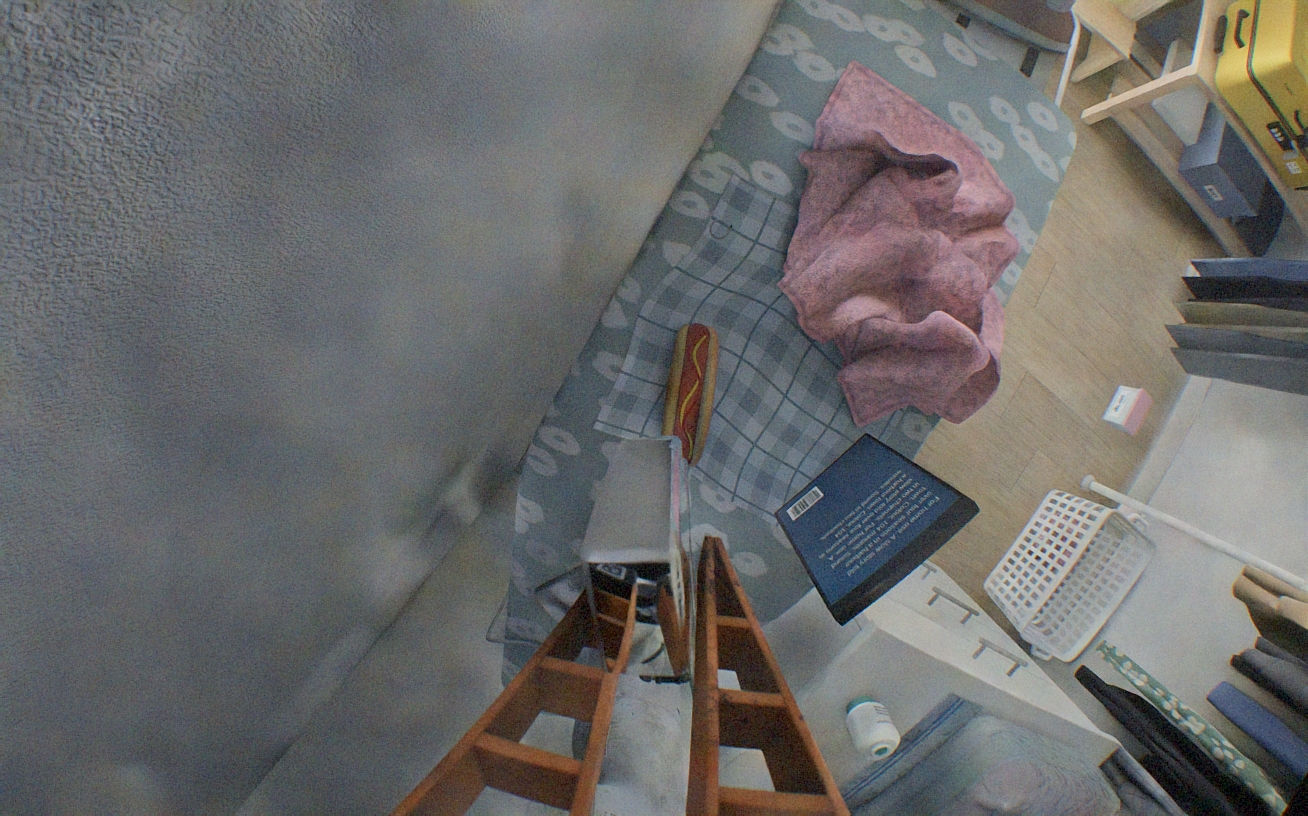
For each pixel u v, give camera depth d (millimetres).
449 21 96
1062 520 1006
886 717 446
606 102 240
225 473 109
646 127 372
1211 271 772
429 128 117
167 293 68
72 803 73
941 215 351
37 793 58
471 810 188
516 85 145
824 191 363
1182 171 782
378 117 97
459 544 900
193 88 53
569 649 74
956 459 1175
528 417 845
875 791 513
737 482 434
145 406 73
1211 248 871
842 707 505
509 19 117
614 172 362
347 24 72
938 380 320
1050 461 1107
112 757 91
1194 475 821
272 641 199
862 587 263
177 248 65
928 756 490
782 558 436
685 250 417
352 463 195
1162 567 807
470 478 579
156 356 71
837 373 386
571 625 72
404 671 562
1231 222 757
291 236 93
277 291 97
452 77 112
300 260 100
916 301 365
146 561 88
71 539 63
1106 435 1051
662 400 437
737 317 416
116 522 74
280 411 123
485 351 310
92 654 75
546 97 171
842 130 340
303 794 336
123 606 84
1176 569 758
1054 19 283
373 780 394
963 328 305
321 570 223
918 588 800
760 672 63
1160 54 751
